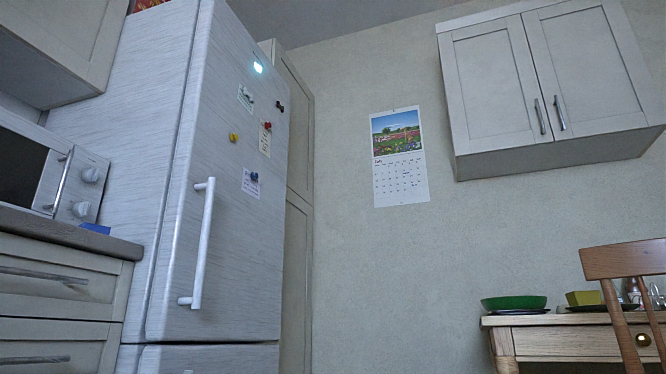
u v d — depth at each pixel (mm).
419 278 1857
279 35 2610
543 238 1736
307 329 1867
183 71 1157
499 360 1121
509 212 1826
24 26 1035
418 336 1765
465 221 1881
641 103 1511
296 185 1982
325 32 2588
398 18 2480
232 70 1299
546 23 1788
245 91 1341
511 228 1797
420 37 2384
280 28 2552
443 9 2402
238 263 1174
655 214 1623
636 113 1504
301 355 1782
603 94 1581
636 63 1574
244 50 1401
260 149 1412
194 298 891
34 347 711
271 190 1454
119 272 898
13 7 1014
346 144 2282
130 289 922
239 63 1352
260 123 1441
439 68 2254
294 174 1997
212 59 1191
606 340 1052
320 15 2453
